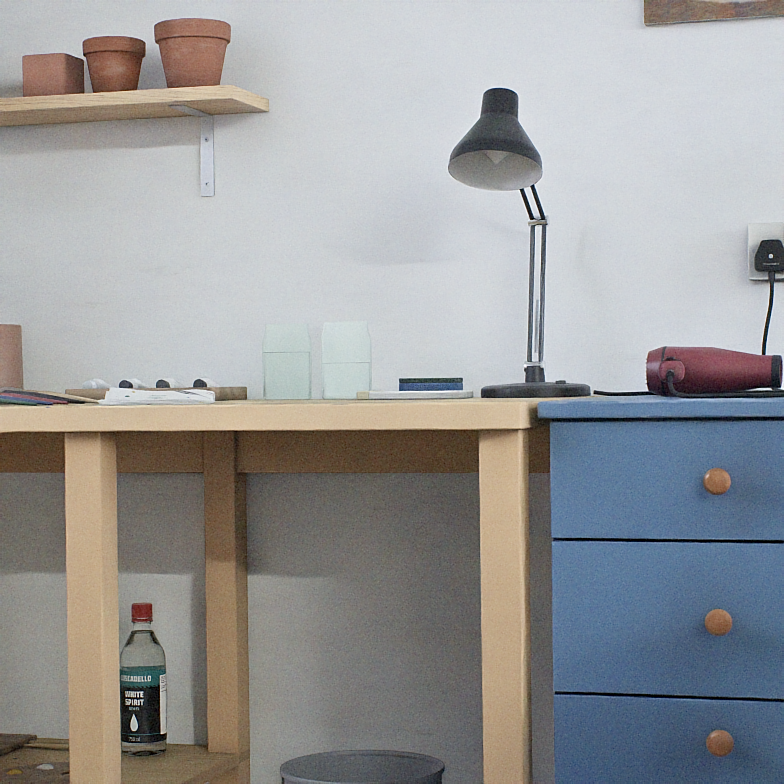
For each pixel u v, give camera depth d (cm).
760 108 298.0
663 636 246.7
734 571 244.0
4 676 336.3
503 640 251.2
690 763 246.0
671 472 246.1
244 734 319.2
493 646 251.5
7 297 335.1
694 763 245.8
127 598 329.4
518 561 250.4
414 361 314.3
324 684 319.5
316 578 319.7
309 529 319.9
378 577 316.6
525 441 253.6
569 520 250.0
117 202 328.9
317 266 318.9
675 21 299.6
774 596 242.7
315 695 320.0
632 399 256.9
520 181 281.7
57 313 332.4
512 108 277.2
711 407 243.4
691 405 244.1
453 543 312.9
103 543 267.9
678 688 246.3
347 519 318.0
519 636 250.5
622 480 247.9
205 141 323.6
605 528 248.6
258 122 321.4
